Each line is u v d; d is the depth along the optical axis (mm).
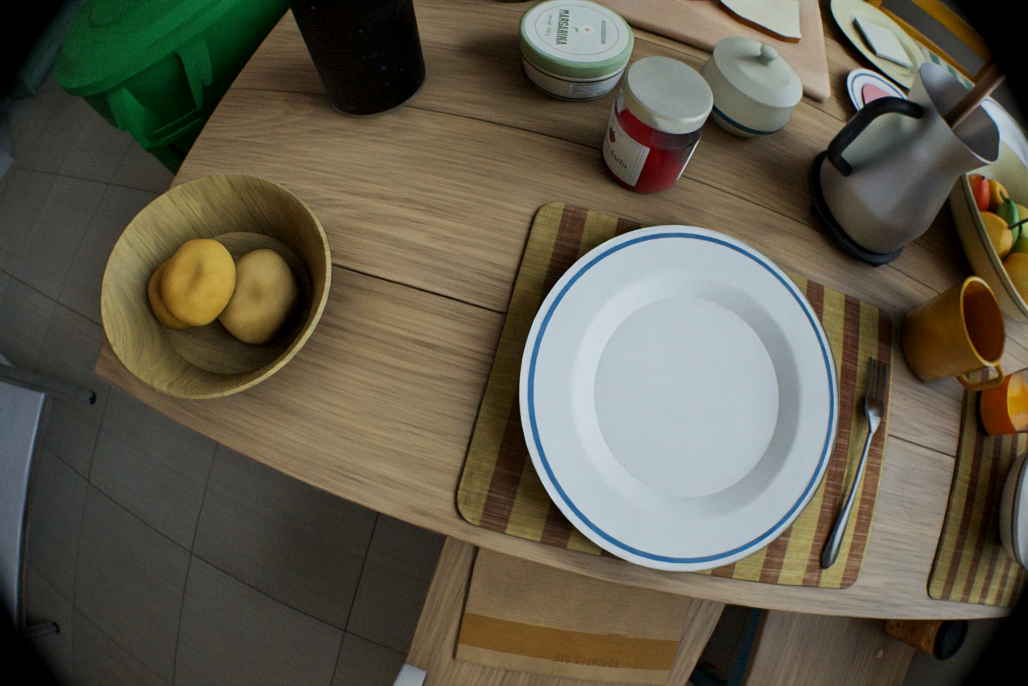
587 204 408
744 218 407
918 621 493
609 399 364
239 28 631
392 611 1015
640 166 370
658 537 328
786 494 333
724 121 405
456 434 366
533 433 343
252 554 1038
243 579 1022
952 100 256
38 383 876
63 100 1433
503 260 397
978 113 241
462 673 582
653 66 321
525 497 353
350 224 405
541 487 355
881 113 255
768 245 401
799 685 560
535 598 604
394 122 429
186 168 425
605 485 339
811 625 584
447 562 619
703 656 981
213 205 371
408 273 395
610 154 389
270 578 1025
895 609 322
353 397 372
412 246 400
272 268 358
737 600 334
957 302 296
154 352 350
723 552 323
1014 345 380
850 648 569
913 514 343
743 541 325
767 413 360
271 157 424
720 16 453
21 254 1243
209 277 319
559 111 431
